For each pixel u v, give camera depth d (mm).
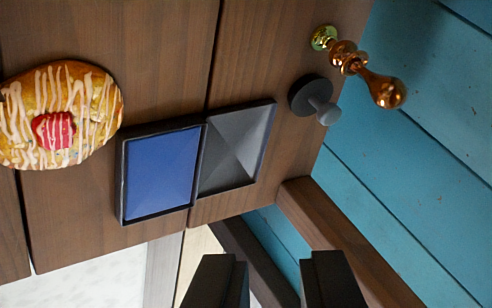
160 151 440
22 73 344
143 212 484
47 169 402
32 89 345
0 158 372
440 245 661
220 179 527
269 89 476
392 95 397
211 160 499
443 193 636
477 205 599
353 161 763
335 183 811
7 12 315
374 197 744
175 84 417
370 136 720
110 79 376
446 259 658
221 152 498
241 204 583
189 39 394
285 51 453
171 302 2327
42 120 356
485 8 532
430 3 586
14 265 470
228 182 537
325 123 476
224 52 420
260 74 457
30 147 372
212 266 82
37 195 426
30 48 337
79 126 380
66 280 691
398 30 634
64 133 370
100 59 368
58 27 337
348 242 540
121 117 403
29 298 678
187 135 443
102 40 359
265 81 466
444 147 622
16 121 353
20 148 369
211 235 2106
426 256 686
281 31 434
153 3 358
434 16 586
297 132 542
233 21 403
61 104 360
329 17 451
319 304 69
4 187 404
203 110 462
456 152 605
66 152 391
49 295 695
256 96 474
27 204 427
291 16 428
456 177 614
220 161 507
